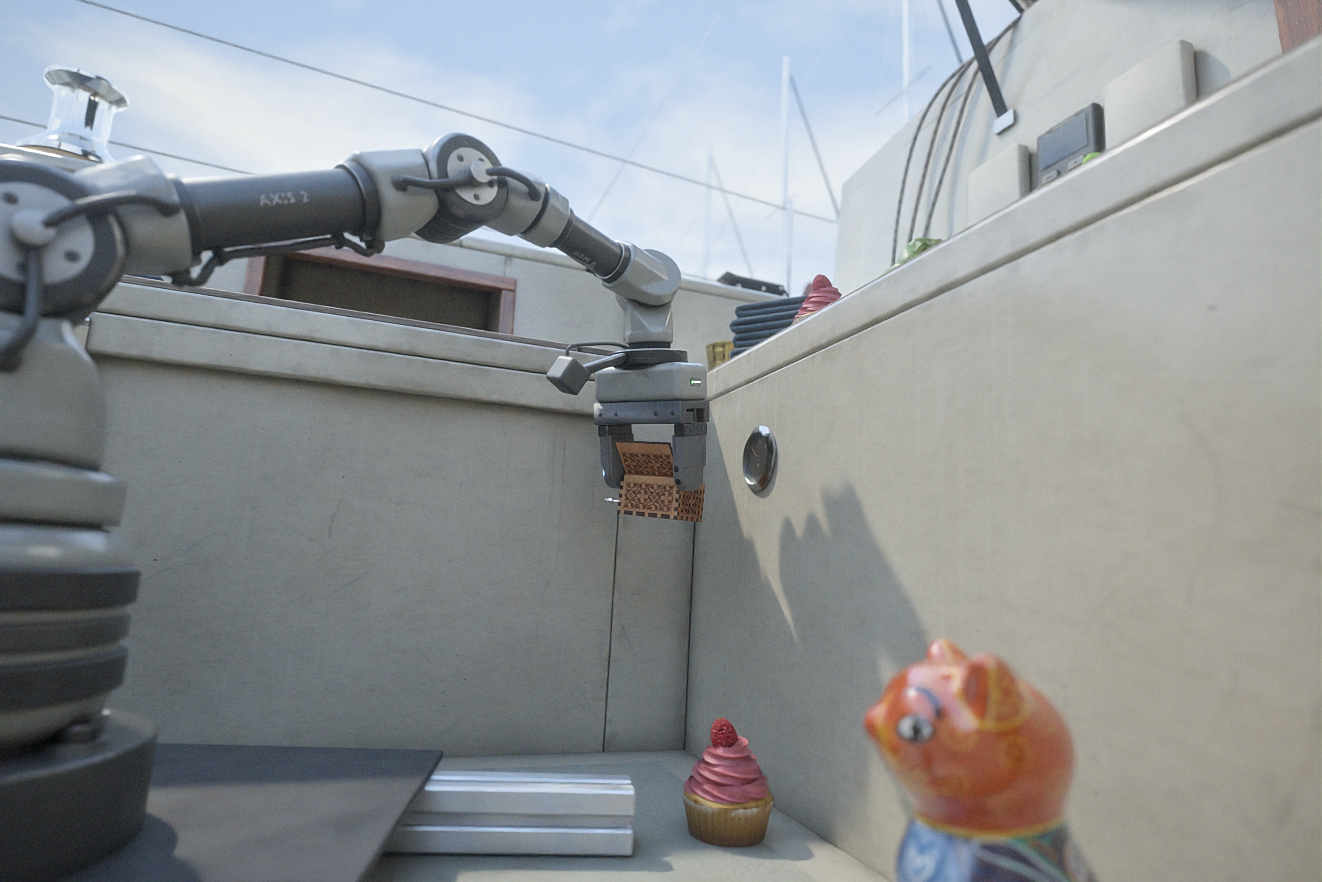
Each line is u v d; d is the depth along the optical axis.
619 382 0.682
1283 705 0.284
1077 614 0.371
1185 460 0.329
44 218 0.343
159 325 0.666
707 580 0.791
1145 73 1.065
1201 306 0.330
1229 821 0.297
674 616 0.814
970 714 0.269
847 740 0.535
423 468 0.744
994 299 0.447
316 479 0.709
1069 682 0.372
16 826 0.294
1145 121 1.057
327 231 0.479
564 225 0.600
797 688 0.604
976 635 0.432
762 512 0.692
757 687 0.666
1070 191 0.403
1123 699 0.344
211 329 0.680
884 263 1.657
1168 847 0.318
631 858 0.487
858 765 0.520
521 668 0.751
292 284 1.401
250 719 0.664
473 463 0.762
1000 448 0.430
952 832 0.272
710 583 0.783
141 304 0.663
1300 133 0.300
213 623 0.664
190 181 0.419
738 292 1.515
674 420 0.654
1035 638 0.393
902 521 0.504
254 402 0.700
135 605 0.646
